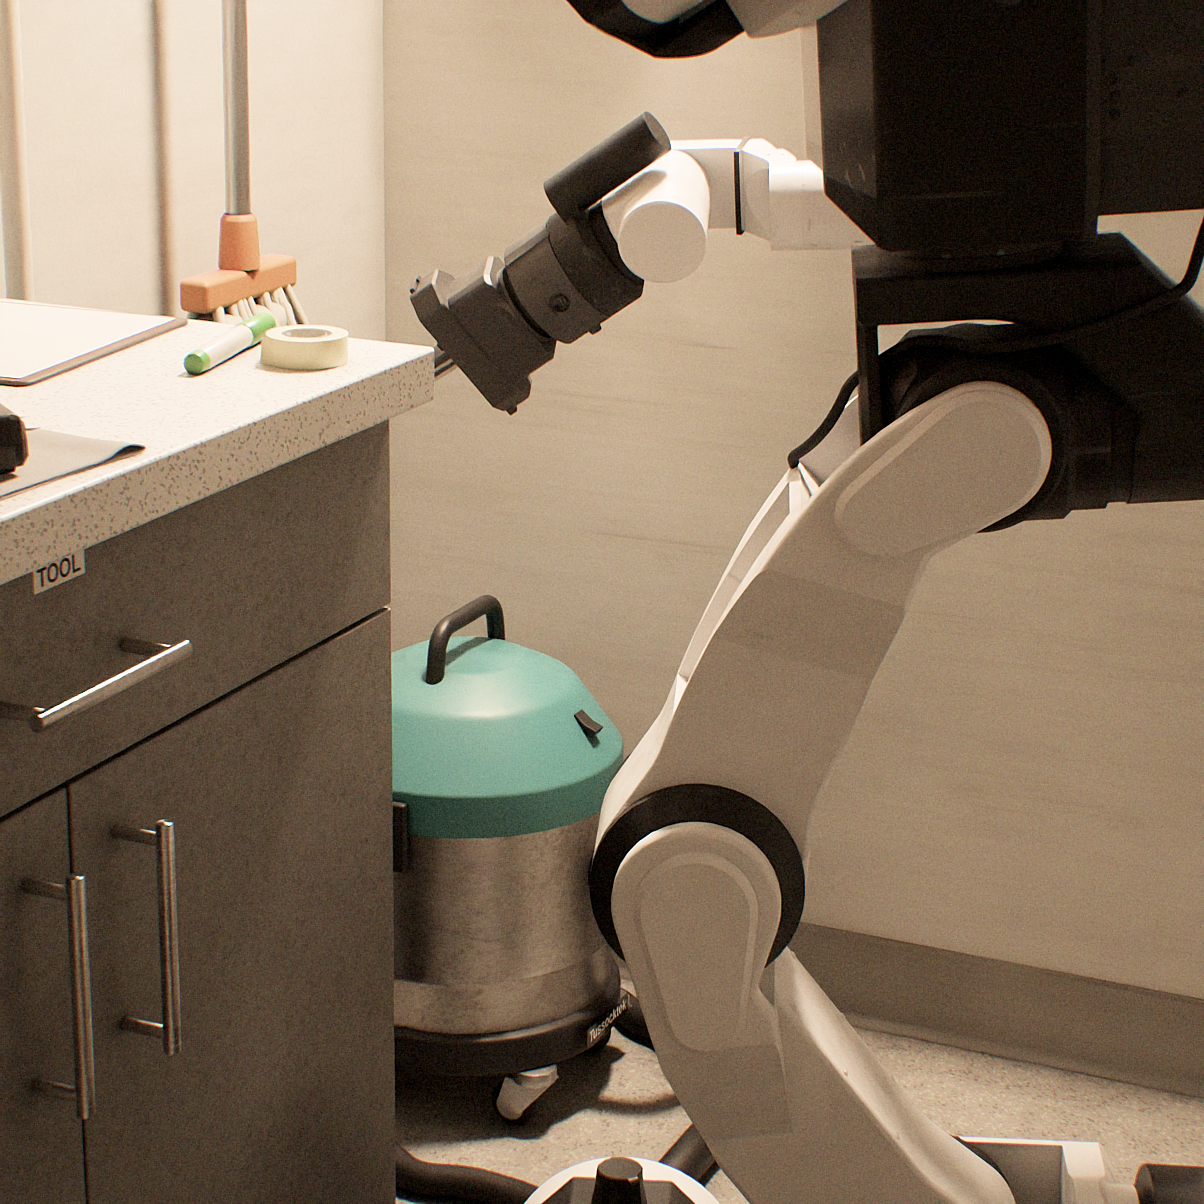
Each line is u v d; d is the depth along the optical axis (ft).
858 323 5.686
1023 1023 9.522
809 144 5.520
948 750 9.370
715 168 6.782
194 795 5.755
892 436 5.591
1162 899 9.199
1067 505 5.735
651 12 4.137
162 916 5.489
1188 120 5.307
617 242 6.673
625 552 9.669
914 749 9.421
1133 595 8.947
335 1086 6.541
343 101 9.314
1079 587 9.015
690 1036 5.953
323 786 6.272
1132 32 5.259
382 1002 6.708
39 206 7.821
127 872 5.558
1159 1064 9.353
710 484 9.460
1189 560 8.837
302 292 9.244
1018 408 5.533
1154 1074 9.366
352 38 9.310
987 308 5.552
